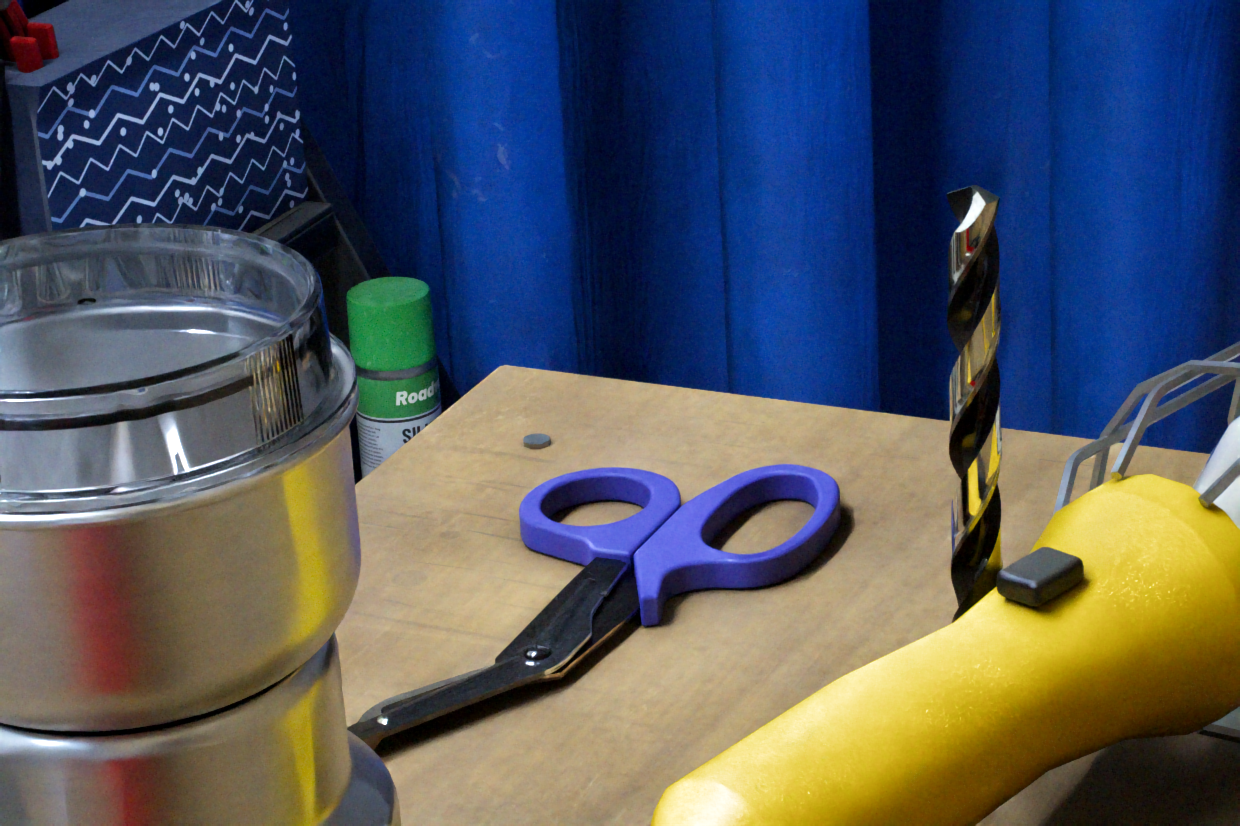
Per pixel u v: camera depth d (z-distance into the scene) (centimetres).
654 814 62.1
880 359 250.7
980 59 254.5
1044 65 253.6
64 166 209.4
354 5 270.2
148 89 216.3
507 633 80.6
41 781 57.5
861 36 238.4
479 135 249.0
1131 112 225.3
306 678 59.2
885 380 252.2
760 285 242.7
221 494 54.9
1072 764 72.8
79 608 55.1
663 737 75.1
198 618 55.8
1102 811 70.8
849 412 92.7
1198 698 68.5
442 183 253.4
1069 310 235.7
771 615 80.7
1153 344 232.8
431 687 77.1
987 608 67.2
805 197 239.9
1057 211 234.7
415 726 76.2
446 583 83.5
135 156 215.6
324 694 59.8
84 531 54.5
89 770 57.2
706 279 274.2
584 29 252.6
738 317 246.0
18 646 55.6
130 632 55.4
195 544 55.2
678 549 82.5
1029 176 258.4
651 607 80.2
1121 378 233.8
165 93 217.9
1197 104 227.0
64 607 55.1
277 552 56.5
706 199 271.3
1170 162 227.4
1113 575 67.8
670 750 74.5
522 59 247.7
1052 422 244.3
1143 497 69.3
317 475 57.1
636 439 91.7
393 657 79.7
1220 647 68.2
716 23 238.6
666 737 75.0
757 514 86.4
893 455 89.6
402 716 75.3
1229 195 232.7
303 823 59.6
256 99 228.3
